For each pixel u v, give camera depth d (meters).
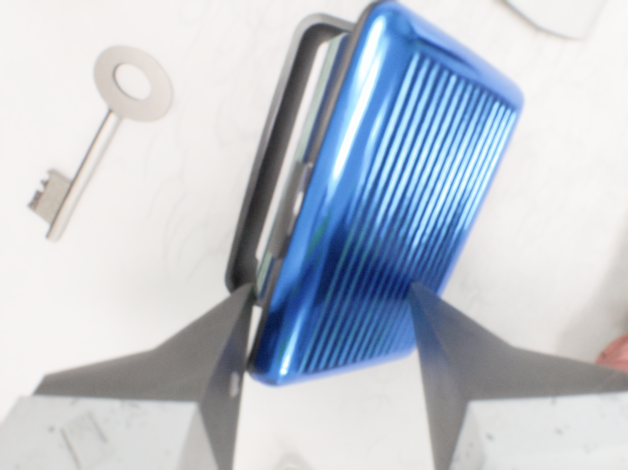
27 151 0.171
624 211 0.159
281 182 0.161
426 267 0.136
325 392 0.195
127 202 0.174
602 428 0.070
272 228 0.146
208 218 0.174
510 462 0.069
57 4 0.152
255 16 0.149
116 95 0.158
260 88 0.157
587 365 0.087
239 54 0.153
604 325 0.174
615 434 0.069
